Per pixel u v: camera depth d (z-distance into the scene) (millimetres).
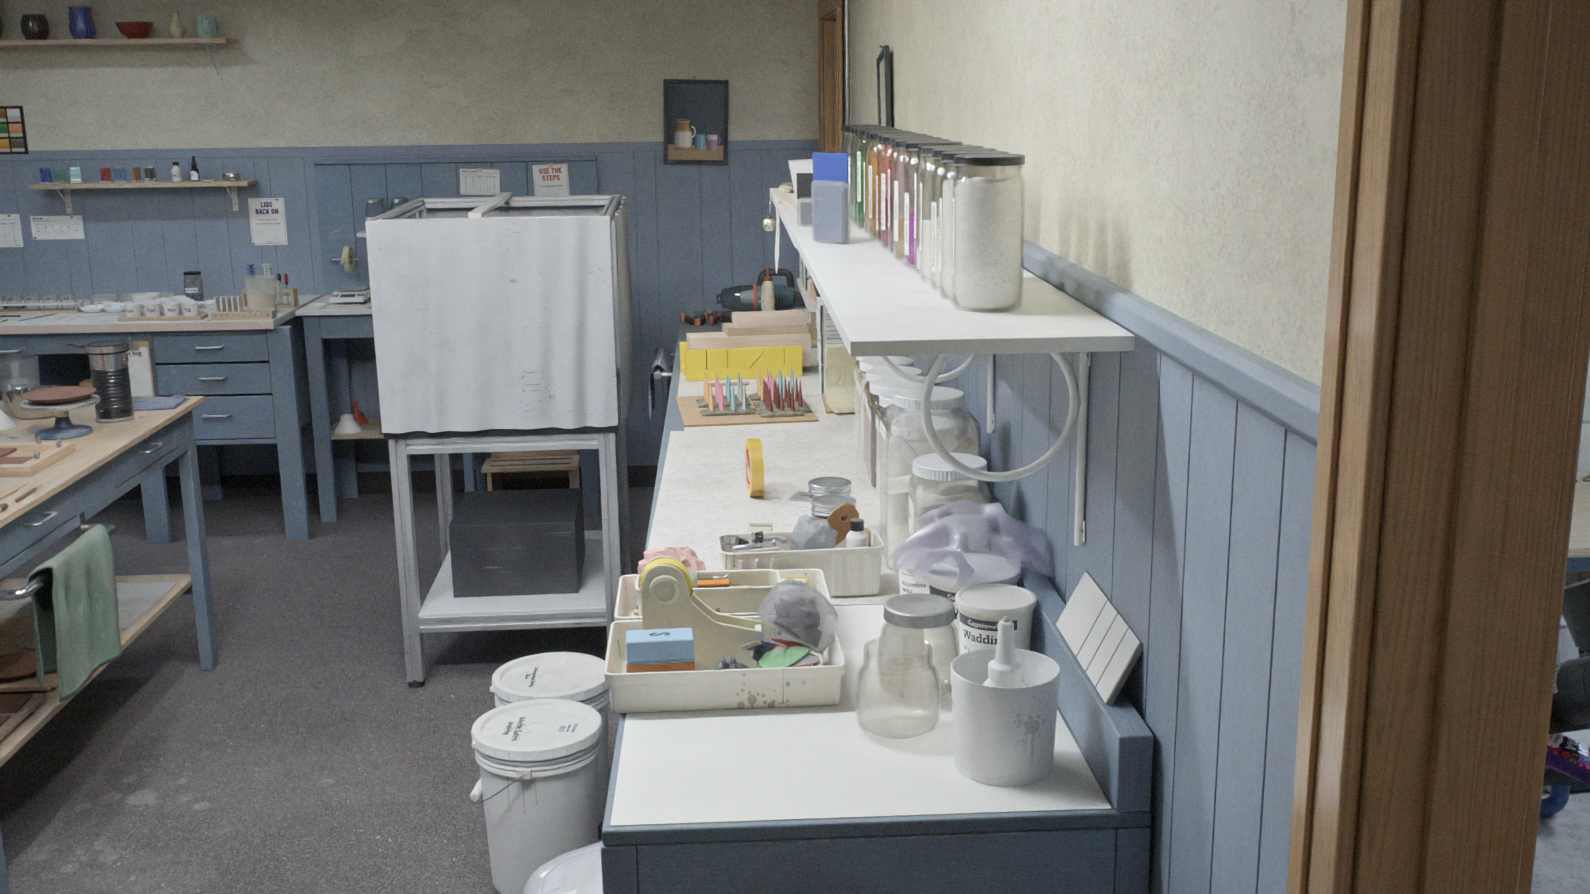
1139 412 1687
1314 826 1165
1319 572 1130
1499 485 1045
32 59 6393
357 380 6772
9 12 6346
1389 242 1020
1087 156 1930
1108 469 1830
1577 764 1537
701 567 2230
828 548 2406
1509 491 1058
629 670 1918
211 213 6574
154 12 6374
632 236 6686
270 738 4298
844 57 5543
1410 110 1000
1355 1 1042
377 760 4149
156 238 6587
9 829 3787
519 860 3389
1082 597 1912
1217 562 1431
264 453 6827
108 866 3599
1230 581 1395
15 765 4147
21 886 3514
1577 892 1749
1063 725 1874
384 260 4319
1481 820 1116
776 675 1917
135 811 3873
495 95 6520
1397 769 1103
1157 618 1636
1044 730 1711
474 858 3615
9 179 6500
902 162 2591
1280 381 1226
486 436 4484
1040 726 1705
